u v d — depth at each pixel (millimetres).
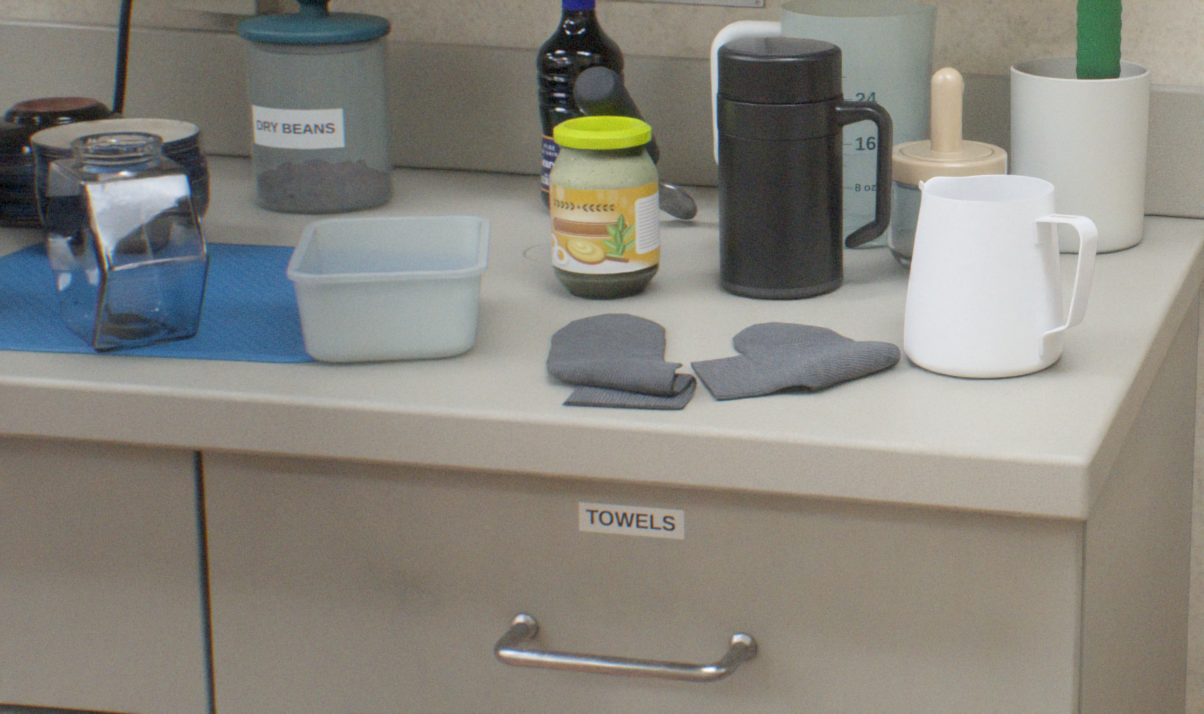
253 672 1265
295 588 1249
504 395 1187
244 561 1251
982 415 1172
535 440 1159
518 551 1220
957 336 1225
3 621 1285
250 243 1488
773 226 1366
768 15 1664
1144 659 1457
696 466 1147
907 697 1199
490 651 1237
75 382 1199
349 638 1250
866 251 1505
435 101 1706
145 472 1249
